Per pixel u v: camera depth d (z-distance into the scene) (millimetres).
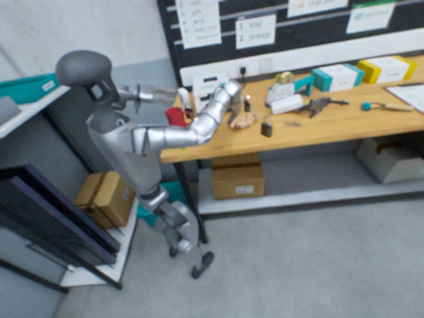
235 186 1316
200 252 1125
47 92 942
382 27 1053
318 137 751
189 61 1139
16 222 701
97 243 1279
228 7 976
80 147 1595
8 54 1127
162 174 1838
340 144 1654
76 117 1411
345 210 1458
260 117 920
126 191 1623
